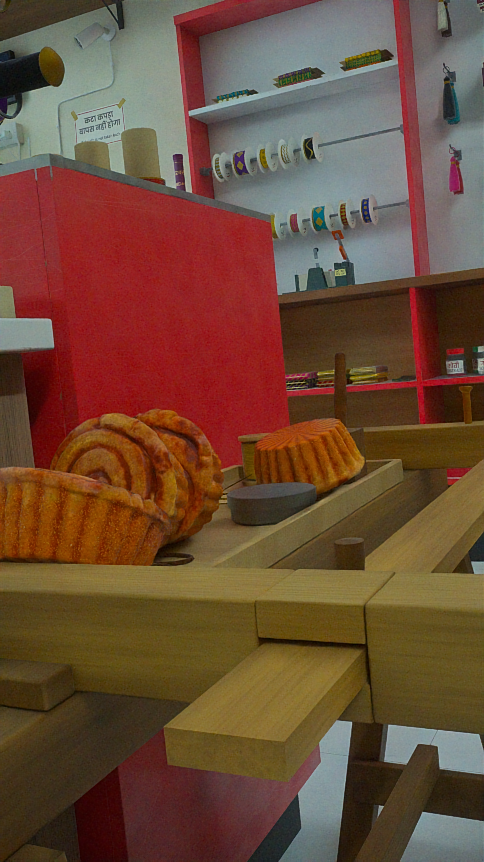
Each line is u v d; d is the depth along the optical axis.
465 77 2.710
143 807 0.841
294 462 0.717
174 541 0.595
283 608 0.314
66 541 0.416
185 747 0.252
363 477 0.747
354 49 2.856
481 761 1.386
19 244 0.787
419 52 2.764
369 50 2.834
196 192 3.018
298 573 0.351
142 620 0.343
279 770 0.239
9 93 0.898
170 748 0.255
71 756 0.355
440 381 2.591
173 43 3.167
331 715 0.272
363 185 2.895
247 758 0.243
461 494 0.590
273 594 0.323
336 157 2.925
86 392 0.792
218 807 0.978
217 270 1.048
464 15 2.691
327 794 1.330
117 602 0.347
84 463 0.557
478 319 2.789
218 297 1.047
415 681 0.295
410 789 0.874
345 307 2.984
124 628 0.347
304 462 0.717
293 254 3.034
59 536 0.419
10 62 0.881
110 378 0.829
